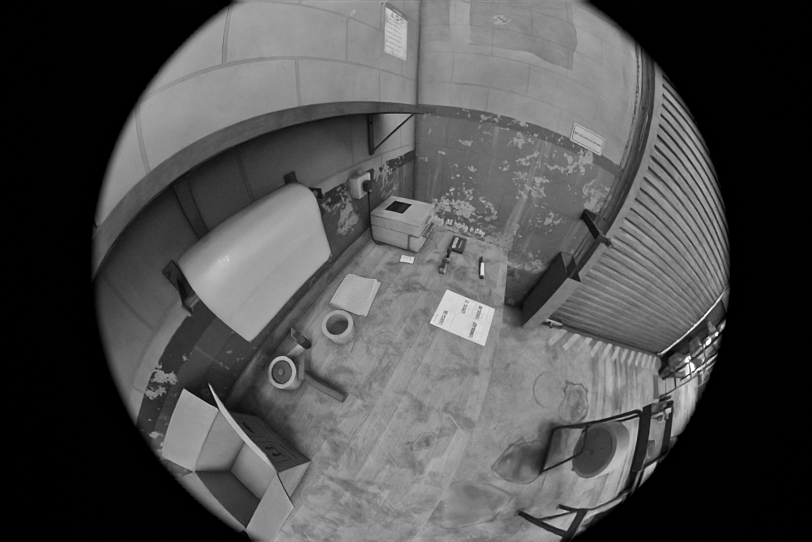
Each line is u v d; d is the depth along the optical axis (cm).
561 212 88.3
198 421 12.2
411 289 70.3
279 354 48.3
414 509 18.6
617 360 100.0
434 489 23.6
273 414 34.0
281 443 26.3
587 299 108.0
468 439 34.2
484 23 32.0
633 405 55.8
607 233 71.2
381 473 27.1
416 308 64.5
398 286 71.1
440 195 119.7
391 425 37.6
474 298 67.8
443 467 28.6
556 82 41.9
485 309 64.2
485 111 71.9
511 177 91.1
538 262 118.5
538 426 81.1
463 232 131.9
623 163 46.6
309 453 28.2
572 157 65.0
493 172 94.2
